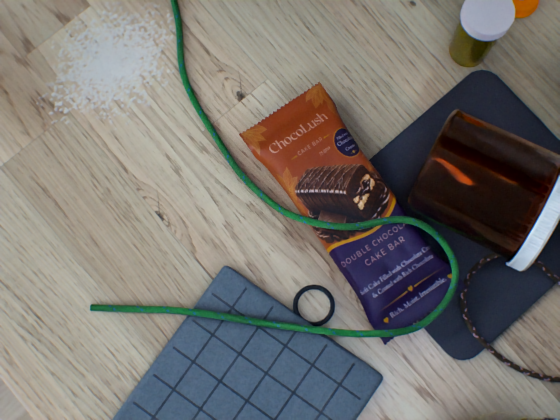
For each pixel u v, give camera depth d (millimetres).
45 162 696
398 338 671
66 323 673
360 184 664
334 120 674
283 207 674
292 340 662
